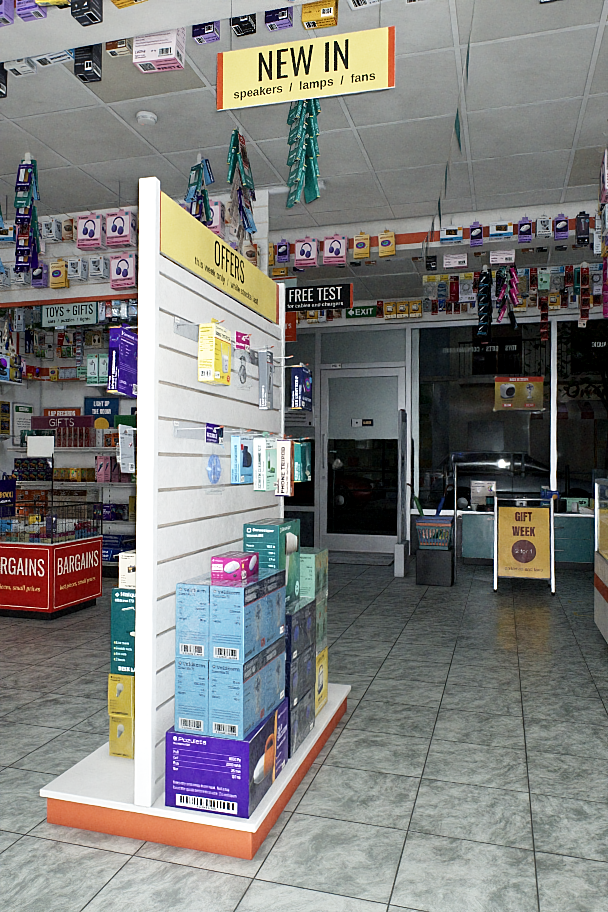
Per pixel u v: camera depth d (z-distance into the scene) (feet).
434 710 9.354
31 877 5.540
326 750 8.027
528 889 5.425
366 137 12.866
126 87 11.202
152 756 6.054
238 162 11.626
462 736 8.466
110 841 6.073
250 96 7.740
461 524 24.824
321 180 14.821
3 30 8.502
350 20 9.473
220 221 13.924
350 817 6.511
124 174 14.595
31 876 5.553
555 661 11.723
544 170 14.261
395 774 7.419
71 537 15.170
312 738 7.559
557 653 12.221
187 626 6.042
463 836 6.192
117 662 7.056
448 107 11.763
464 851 5.952
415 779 7.304
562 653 12.223
